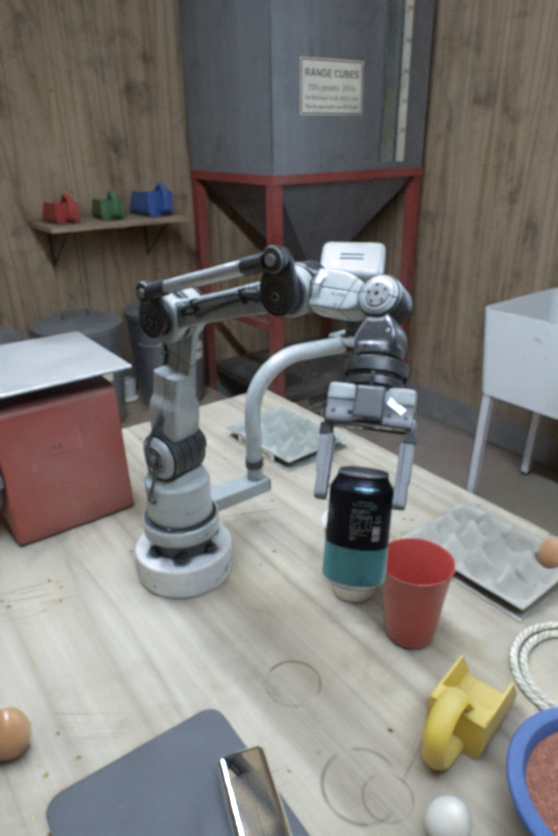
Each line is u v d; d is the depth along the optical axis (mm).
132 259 2986
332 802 609
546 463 2911
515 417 2983
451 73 2774
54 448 976
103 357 1030
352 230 3025
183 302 711
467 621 831
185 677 751
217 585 897
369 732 679
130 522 1055
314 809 603
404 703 713
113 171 2793
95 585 907
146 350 2839
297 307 604
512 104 2586
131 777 630
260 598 877
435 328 3236
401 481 526
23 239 2659
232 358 3467
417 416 3436
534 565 906
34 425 946
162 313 712
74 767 646
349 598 861
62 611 859
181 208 3052
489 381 2338
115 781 627
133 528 1038
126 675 755
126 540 1008
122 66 2670
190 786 621
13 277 2686
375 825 588
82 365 995
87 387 997
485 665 762
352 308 573
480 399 3123
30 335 2812
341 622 832
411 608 744
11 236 2627
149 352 2837
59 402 963
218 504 954
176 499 836
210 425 1406
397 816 596
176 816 594
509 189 2696
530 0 2420
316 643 798
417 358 3394
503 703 658
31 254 2699
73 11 2491
